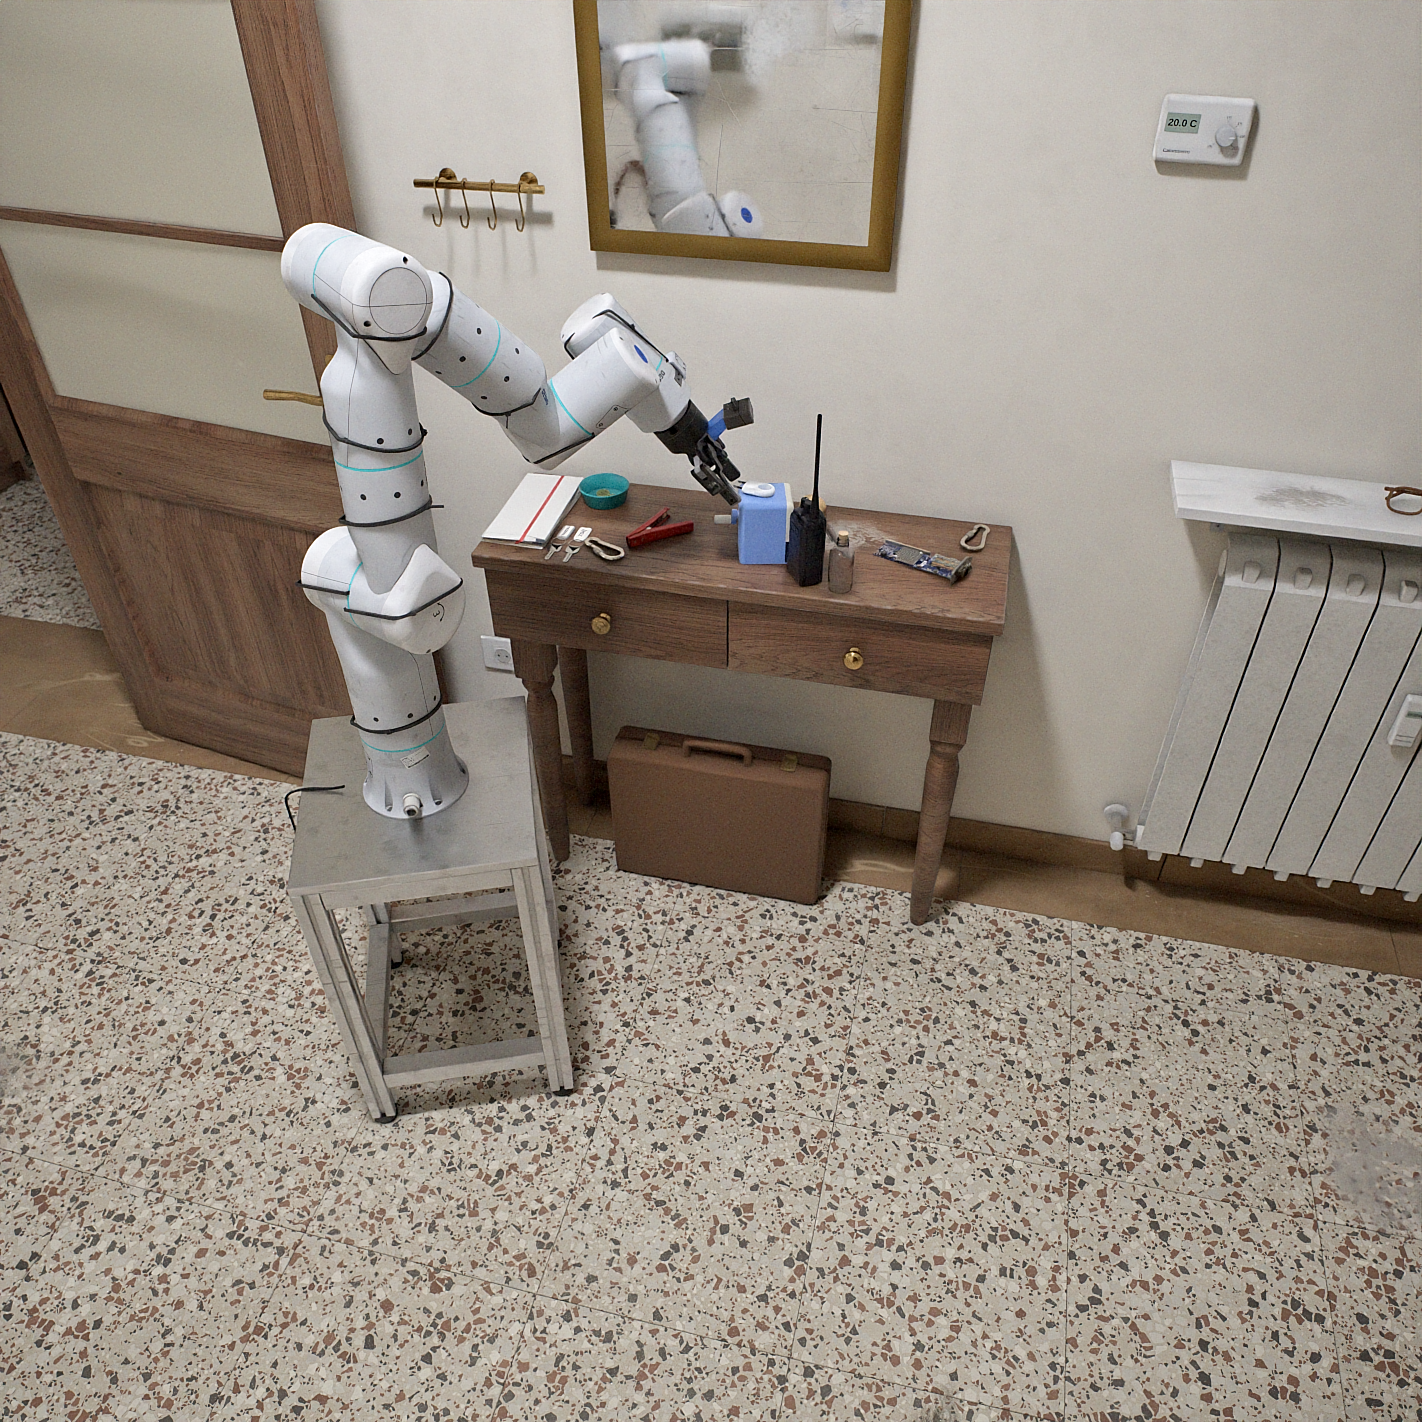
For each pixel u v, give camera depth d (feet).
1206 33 4.792
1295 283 5.323
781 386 6.277
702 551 6.236
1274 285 5.352
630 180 5.693
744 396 6.367
